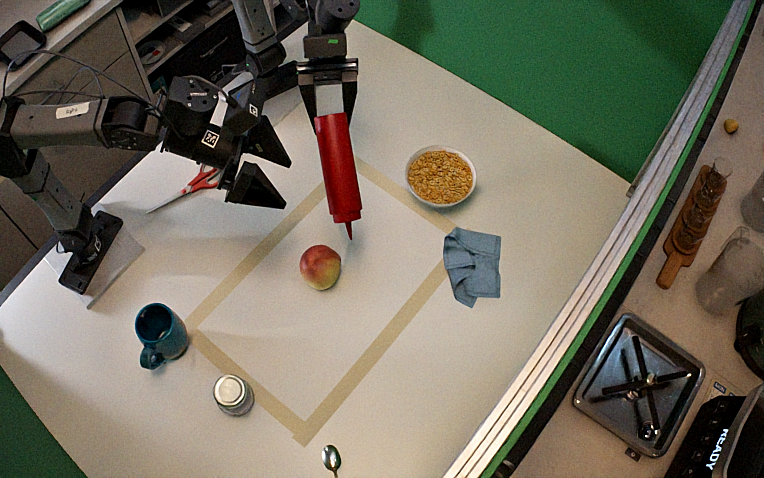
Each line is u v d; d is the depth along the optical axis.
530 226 1.260
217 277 1.179
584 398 0.962
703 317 1.043
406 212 1.265
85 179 1.774
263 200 0.903
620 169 1.315
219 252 1.205
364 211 1.263
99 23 1.459
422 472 1.016
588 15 1.064
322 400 1.072
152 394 1.058
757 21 1.507
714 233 1.133
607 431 0.941
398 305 1.166
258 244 1.217
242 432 1.035
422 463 1.023
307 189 1.284
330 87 1.423
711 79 0.539
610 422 0.915
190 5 1.929
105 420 1.025
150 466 0.991
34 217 1.647
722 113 1.298
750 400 0.731
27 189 0.895
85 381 1.058
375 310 1.160
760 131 1.281
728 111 1.303
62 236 1.043
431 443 1.041
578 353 1.444
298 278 1.185
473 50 1.351
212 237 1.221
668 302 1.057
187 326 1.127
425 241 1.234
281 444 1.029
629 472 0.906
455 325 1.151
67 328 1.108
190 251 1.204
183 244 1.211
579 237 1.252
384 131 1.364
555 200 1.294
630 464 0.912
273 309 1.152
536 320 1.160
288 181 1.292
